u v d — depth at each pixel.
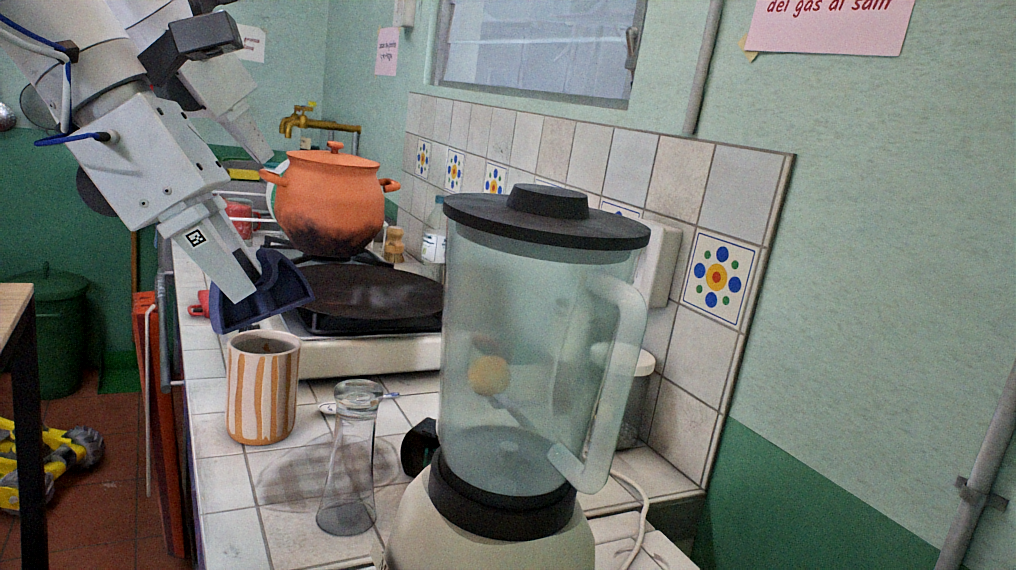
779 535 0.754
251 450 0.790
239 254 0.543
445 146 1.599
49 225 2.476
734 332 0.803
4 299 1.012
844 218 0.685
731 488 0.817
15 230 2.431
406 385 1.019
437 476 0.484
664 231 0.856
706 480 0.845
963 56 0.580
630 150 0.976
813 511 0.715
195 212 0.466
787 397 0.747
